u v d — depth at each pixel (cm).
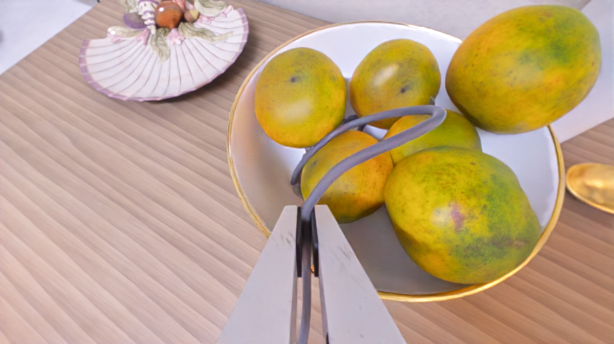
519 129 13.6
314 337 18.3
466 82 13.5
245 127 18.6
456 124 15.8
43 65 32.4
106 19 36.2
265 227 13.3
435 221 10.0
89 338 18.9
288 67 15.5
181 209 23.1
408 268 16.0
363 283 6.6
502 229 9.2
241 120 18.0
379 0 29.1
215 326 18.9
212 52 30.9
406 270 15.8
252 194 16.2
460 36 28.2
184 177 24.5
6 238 22.5
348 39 21.6
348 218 15.9
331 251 8.0
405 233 11.4
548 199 13.9
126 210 23.2
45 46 34.1
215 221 22.5
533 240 9.5
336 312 5.7
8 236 22.6
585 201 20.2
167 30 32.4
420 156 11.8
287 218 10.4
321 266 7.3
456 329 18.2
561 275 19.5
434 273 11.3
